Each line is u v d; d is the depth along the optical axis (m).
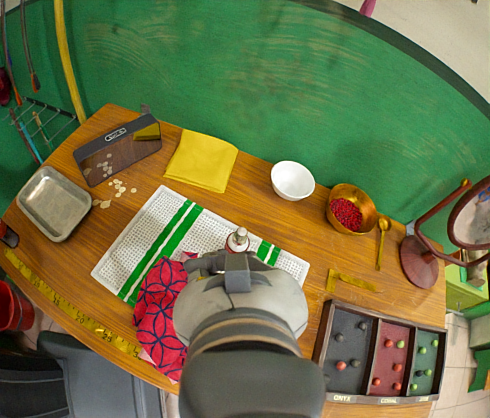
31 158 0.873
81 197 0.343
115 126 0.451
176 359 0.265
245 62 0.333
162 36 0.327
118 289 0.293
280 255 0.377
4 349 0.338
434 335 0.343
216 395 0.057
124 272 0.307
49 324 0.812
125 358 0.249
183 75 0.383
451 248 0.480
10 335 0.673
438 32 0.190
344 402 0.248
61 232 0.311
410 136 0.327
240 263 0.141
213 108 0.425
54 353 0.582
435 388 0.273
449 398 0.933
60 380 0.504
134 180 0.394
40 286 0.258
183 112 0.455
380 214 0.480
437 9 0.165
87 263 0.301
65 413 0.429
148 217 0.361
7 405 0.155
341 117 0.353
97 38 0.348
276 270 0.165
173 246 0.346
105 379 0.604
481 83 0.204
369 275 0.395
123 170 0.399
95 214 0.344
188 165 0.428
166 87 0.415
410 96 0.279
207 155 0.448
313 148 0.423
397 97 0.290
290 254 0.381
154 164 0.421
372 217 0.415
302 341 0.314
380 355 0.311
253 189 0.439
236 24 0.286
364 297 0.370
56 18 0.262
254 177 0.455
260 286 0.140
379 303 0.369
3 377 0.214
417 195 0.410
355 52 0.265
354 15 0.225
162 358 0.249
